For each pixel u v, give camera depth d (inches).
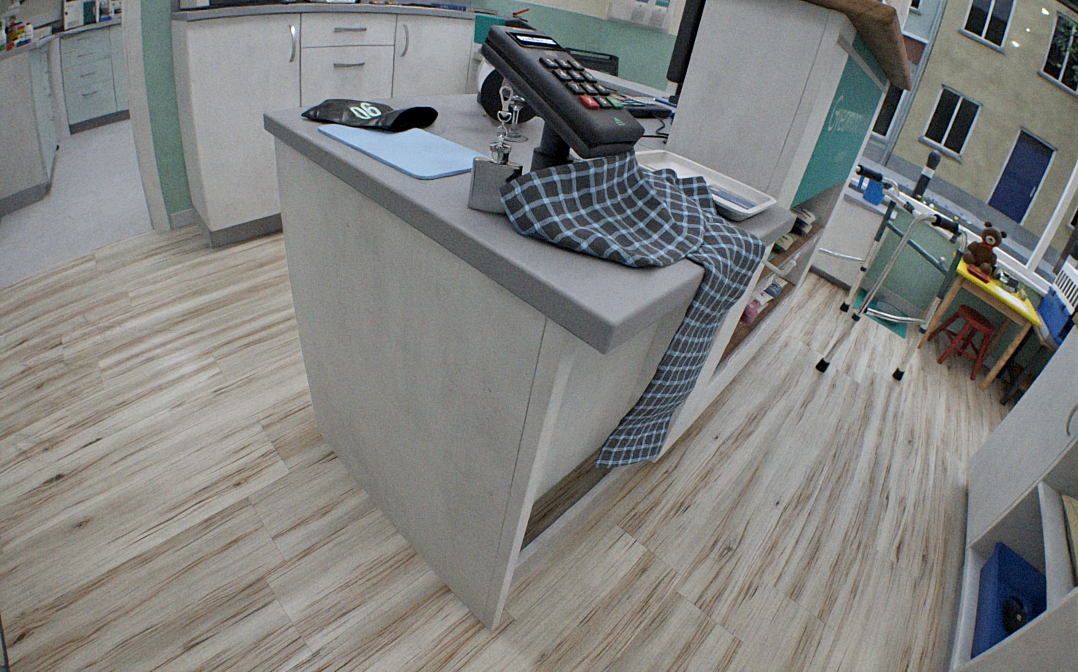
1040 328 65.11
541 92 16.12
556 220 16.02
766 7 22.60
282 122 24.15
